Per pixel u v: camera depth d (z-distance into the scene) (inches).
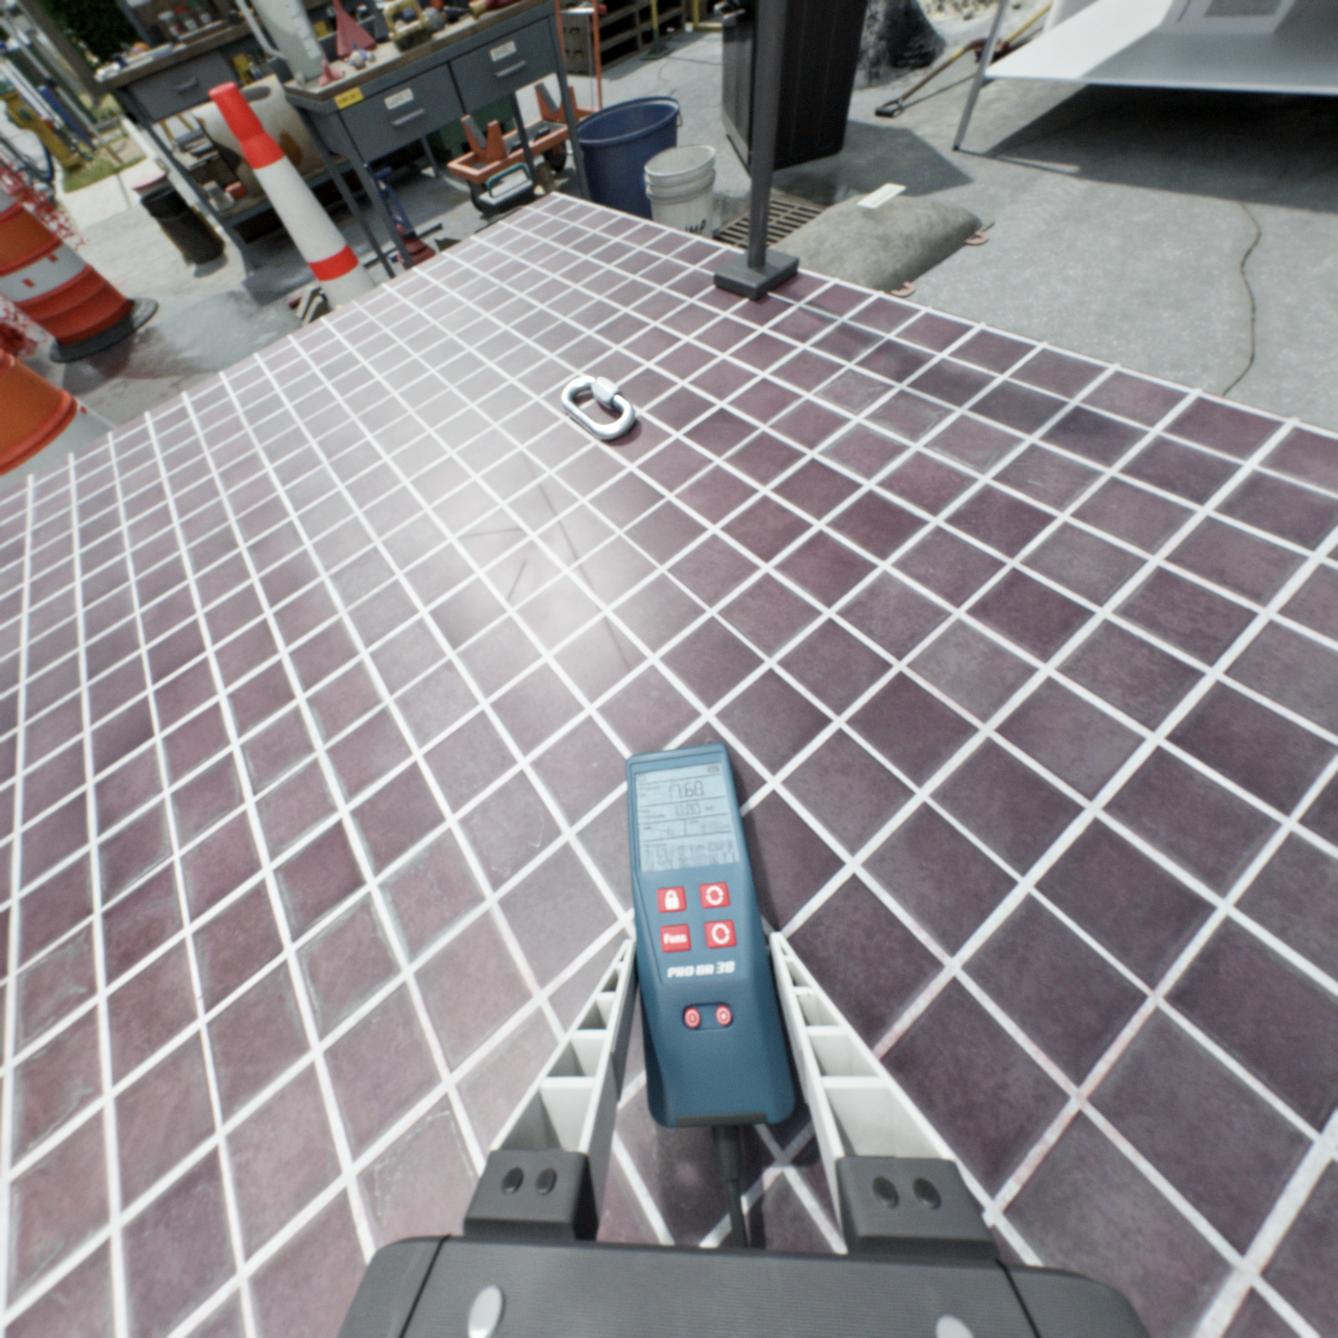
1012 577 9.00
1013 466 10.26
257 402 18.28
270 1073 7.25
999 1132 5.59
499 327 17.65
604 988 5.85
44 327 113.32
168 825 9.74
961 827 7.17
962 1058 5.95
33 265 104.25
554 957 7.31
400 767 9.41
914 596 9.18
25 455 55.32
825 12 77.07
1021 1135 5.55
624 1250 2.96
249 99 76.09
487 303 18.82
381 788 9.27
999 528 9.57
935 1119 5.74
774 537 10.51
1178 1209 5.09
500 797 8.73
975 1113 5.70
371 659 10.92
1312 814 6.49
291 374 18.93
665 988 5.94
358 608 11.80
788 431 12.08
